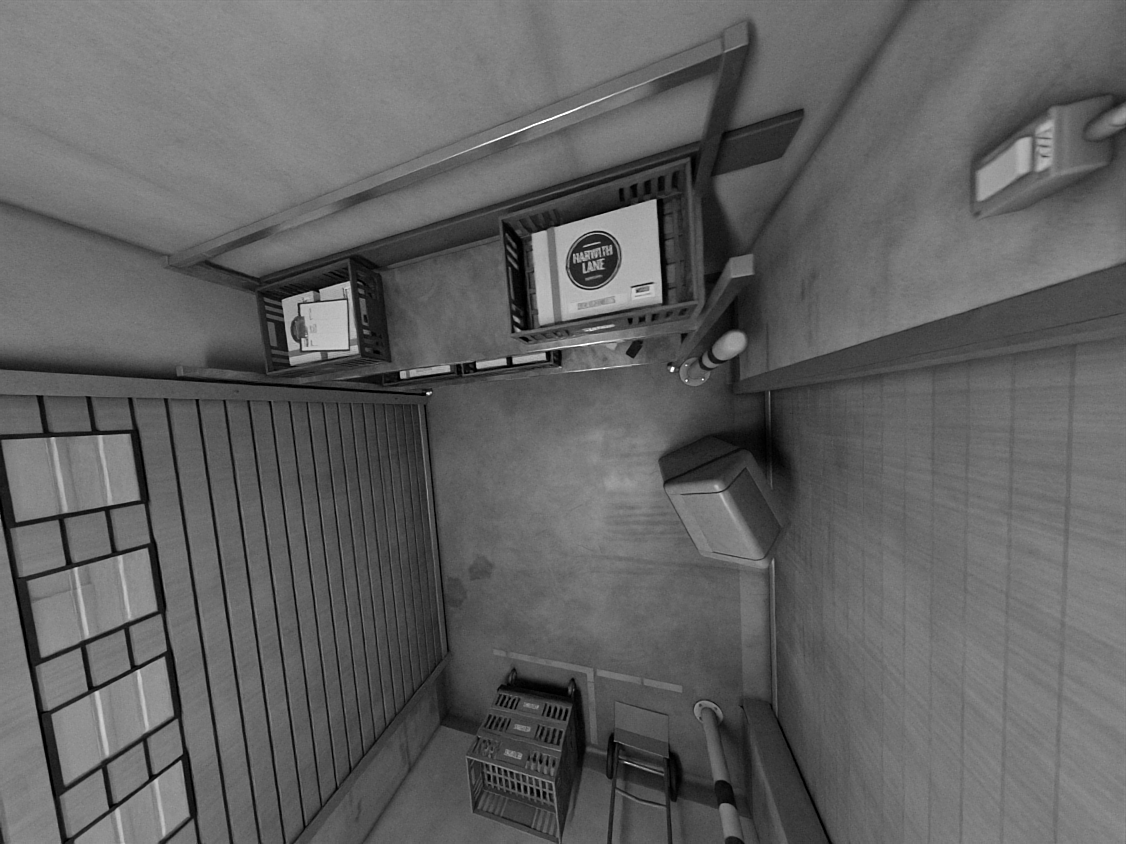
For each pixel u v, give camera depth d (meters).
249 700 1.211
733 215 1.072
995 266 0.414
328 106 0.624
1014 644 0.539
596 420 1.884
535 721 1.820
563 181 0.865
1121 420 0.405
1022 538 0.519
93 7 0.461
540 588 2.096
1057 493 0.472
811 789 1.304
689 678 1.838
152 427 1.006
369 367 1.265
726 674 1.772
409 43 0.529
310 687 1.426
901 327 0.568
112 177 0.757
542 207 0.853
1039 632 0.503
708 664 1.798
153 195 0.821
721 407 1.668
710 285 1.632
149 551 0.987
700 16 0.518
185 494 1.071
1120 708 0.419
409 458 2.088
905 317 0.558
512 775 1.850
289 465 1.386
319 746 1.451
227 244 0.933
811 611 1.231
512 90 0.616
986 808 0.599
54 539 0.832
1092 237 0.325
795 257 0.935
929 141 0.497
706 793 1.803
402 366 1.214
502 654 2.233
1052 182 0.331
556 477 1.995
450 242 1.086
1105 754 0.435
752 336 1.329
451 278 1.114
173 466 1.047
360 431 1.739
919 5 0.502
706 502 0.994
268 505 1.303
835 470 1.027
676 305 0.767
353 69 0.562
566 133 0.718
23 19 0.469
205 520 1.116
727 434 1.670
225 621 1.155
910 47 0.522
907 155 0.538
